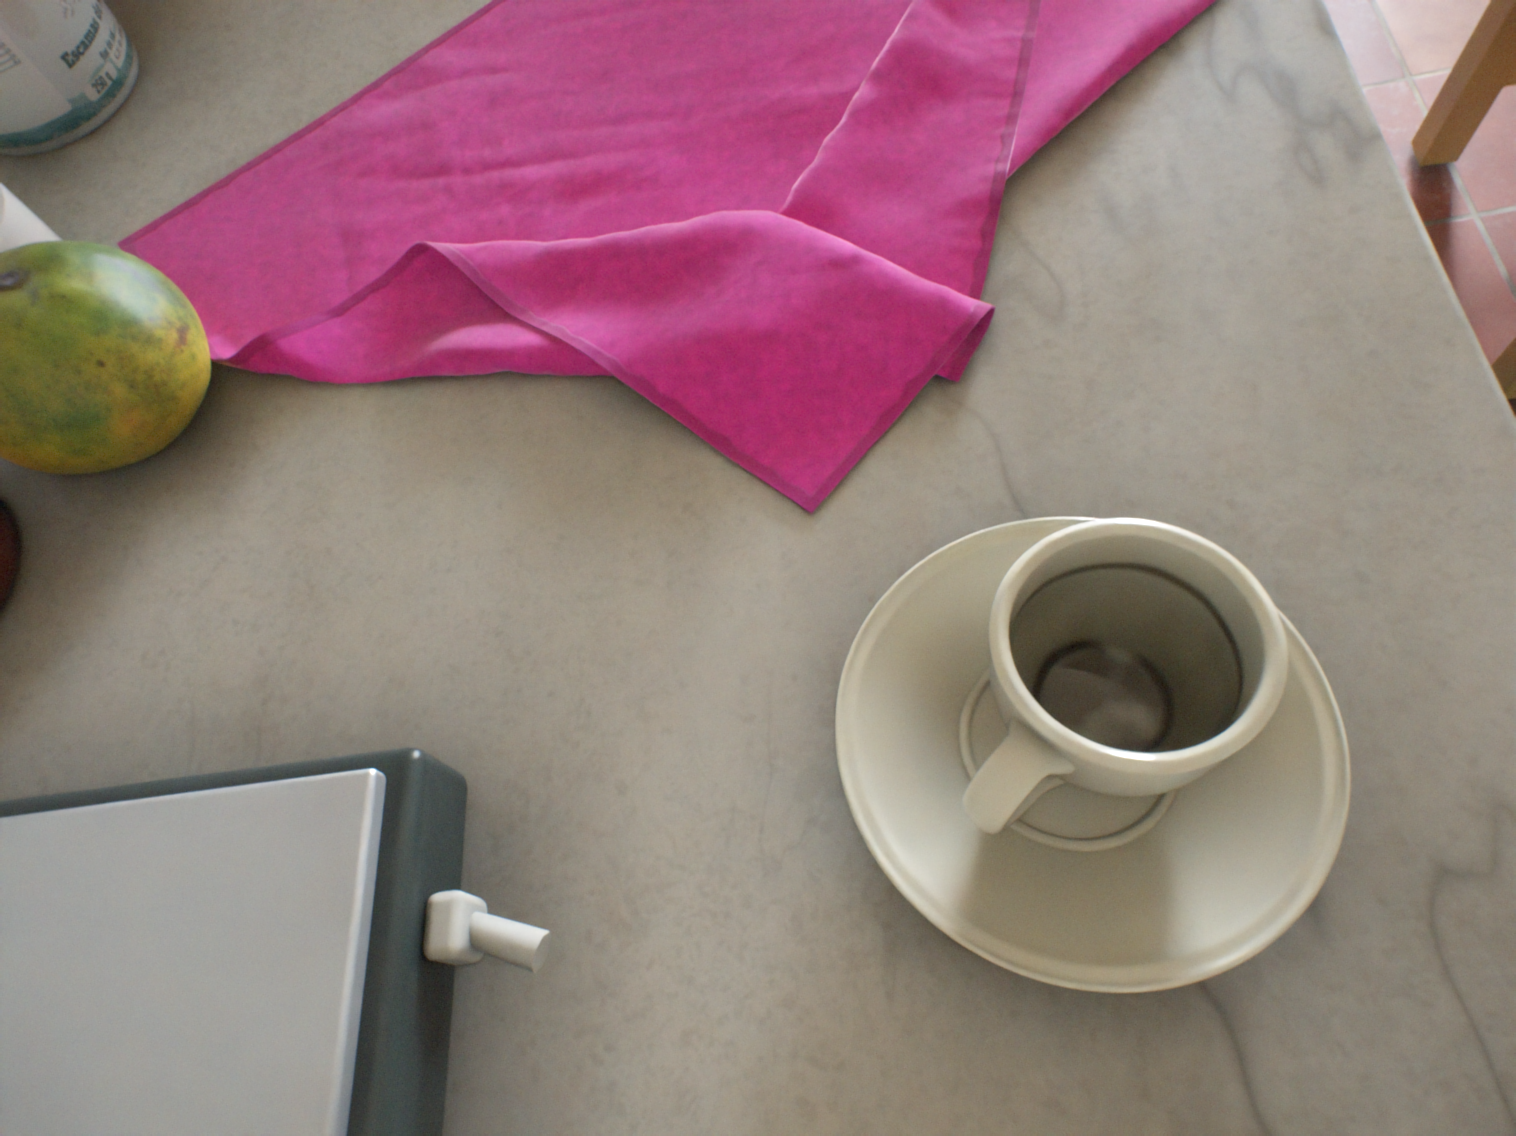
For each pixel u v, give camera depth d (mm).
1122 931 255
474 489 360
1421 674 285
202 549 366
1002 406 341
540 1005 283
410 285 402
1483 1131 242
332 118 452
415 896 263
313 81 466
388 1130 240
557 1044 278
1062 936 255
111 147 466
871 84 399
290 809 265
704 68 429
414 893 263
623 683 319
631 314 370
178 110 470
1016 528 299
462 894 268
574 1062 276
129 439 358
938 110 395
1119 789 242
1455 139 1388
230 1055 242
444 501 360
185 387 366
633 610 330
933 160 386
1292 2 394
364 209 426
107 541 374
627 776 306
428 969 265
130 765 334
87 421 347
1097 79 383
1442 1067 248
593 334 367
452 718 323
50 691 351
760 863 289
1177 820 270
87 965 256
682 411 352
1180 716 270
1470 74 1307
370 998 250
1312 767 261
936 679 293
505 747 316
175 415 367
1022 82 393
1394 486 308
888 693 289
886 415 343
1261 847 258
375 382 387
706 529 338
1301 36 386
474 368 376
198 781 282
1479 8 1533
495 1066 278
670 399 352
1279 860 254
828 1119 261
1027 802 255
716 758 304
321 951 248
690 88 426
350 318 399
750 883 287
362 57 468
